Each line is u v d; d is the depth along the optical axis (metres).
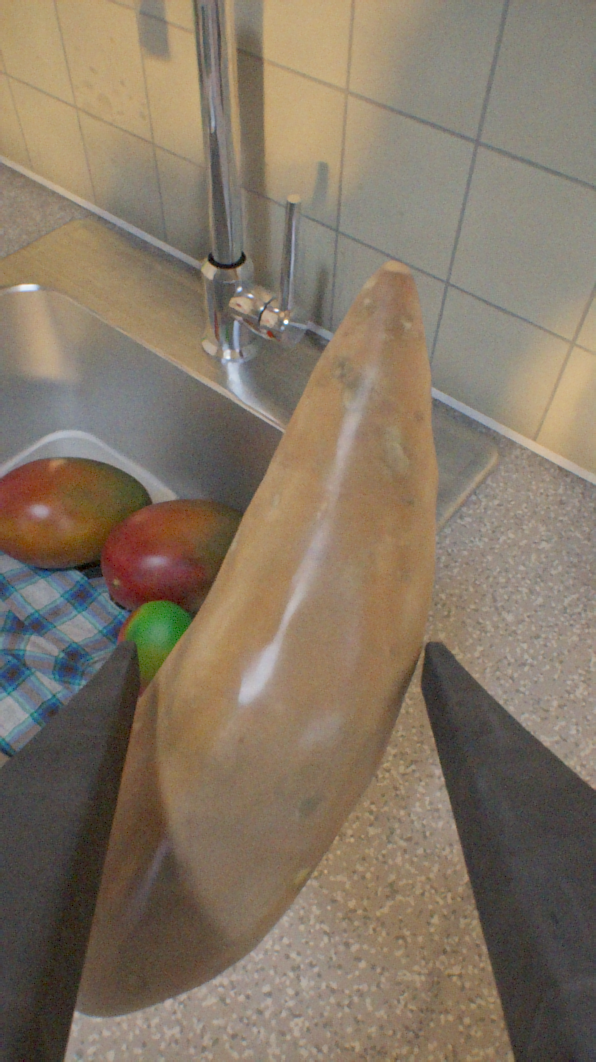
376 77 0.474
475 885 0.130
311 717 0.151
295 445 0.162
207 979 0.169
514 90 0.424
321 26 0.476
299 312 0.572
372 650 0.155
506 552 0.526
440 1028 0.360
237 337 0.617
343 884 0.397
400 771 0.433
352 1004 0.365
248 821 0.151
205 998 0.365
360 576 0.153
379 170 0.516
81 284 0.690
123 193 0.717
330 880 0.398
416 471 0.160
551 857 0.115
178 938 0.157
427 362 0.164
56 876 0.110
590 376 0.511
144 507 0.654
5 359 0.723
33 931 0.102
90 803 0.125
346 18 0.462
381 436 0.157
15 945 0.100
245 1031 0.358
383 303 0.158
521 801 0.126
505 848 0.118
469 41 0.423
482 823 0.127
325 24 0.473
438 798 0.424
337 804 0.158
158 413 0.698
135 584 0.609
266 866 0.155
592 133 0.412
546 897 0.109
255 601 0.156
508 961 0.113
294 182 0.571
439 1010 0.365
